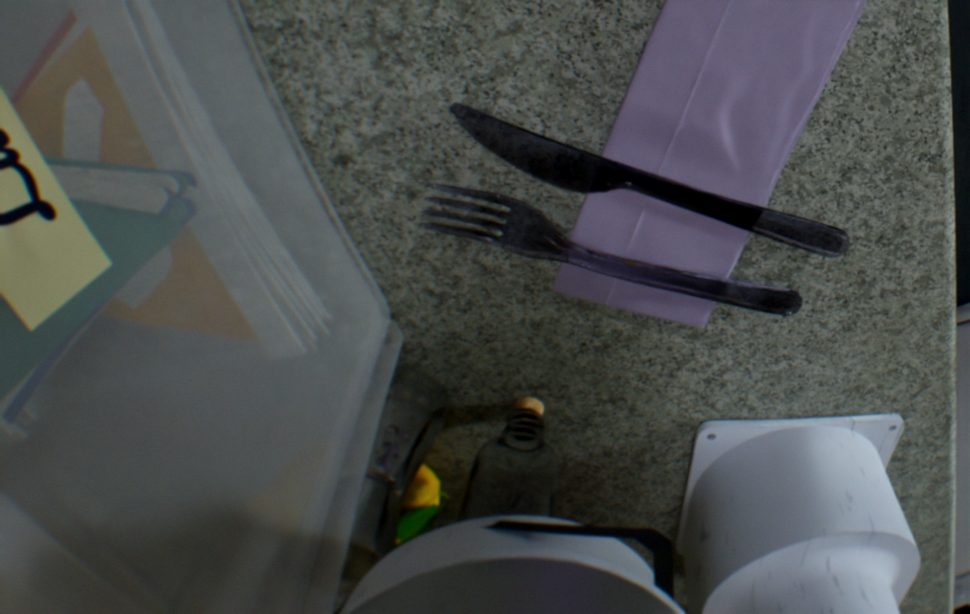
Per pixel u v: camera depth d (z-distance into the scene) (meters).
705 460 0.298
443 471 0.259
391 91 0.194
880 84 0.255
